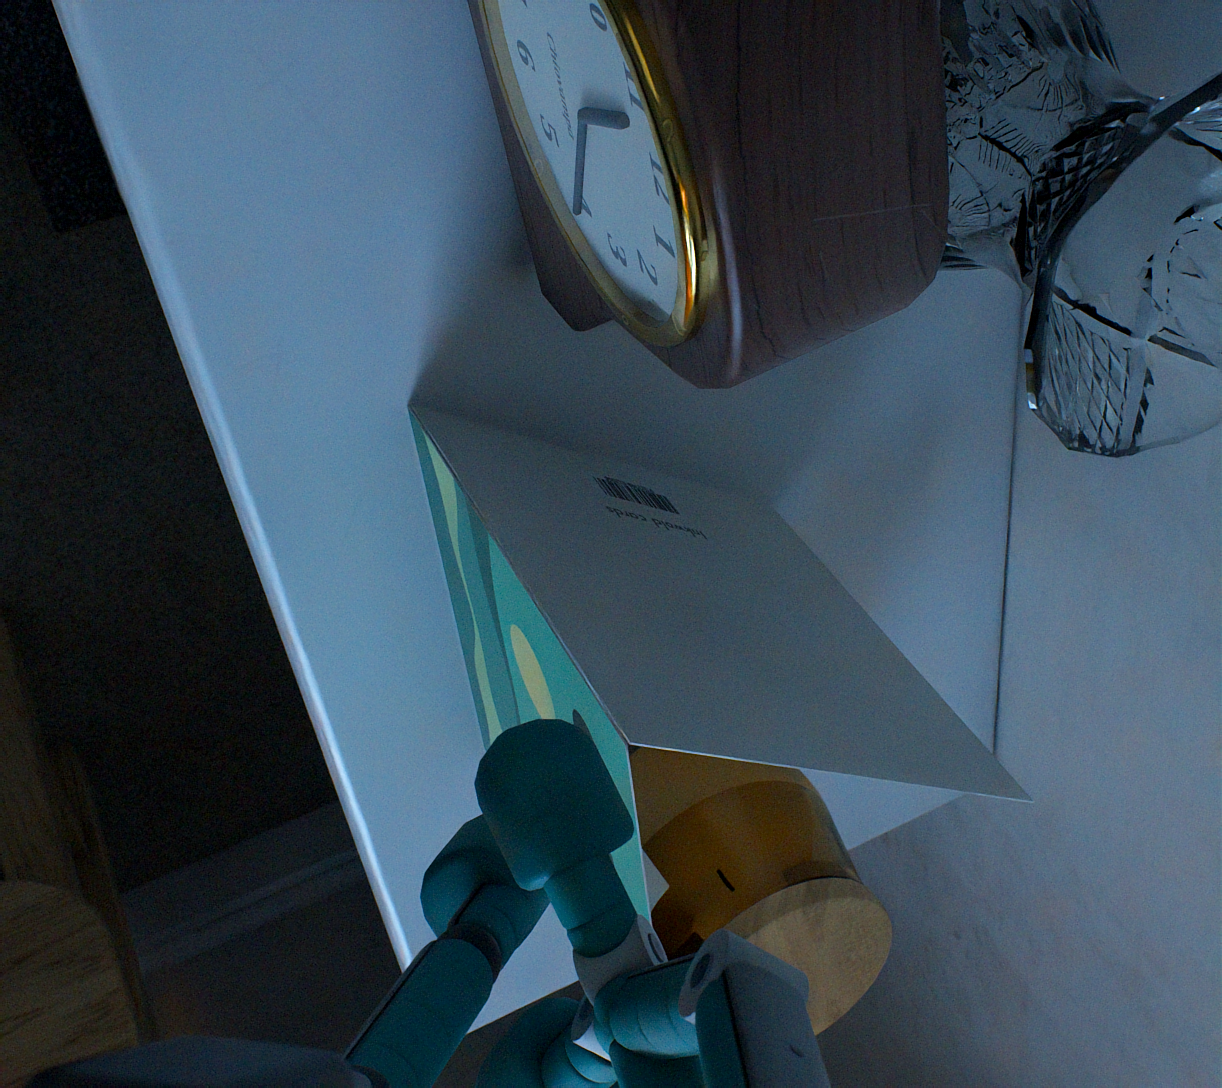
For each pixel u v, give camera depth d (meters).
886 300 0.308
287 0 0.356
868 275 0.296
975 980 0.785
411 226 0.402
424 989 0.262
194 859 1.568
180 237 0.377
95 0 0.338
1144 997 0.622
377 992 1.452
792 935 0.495
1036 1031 0.736
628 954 0.267
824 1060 1.113
